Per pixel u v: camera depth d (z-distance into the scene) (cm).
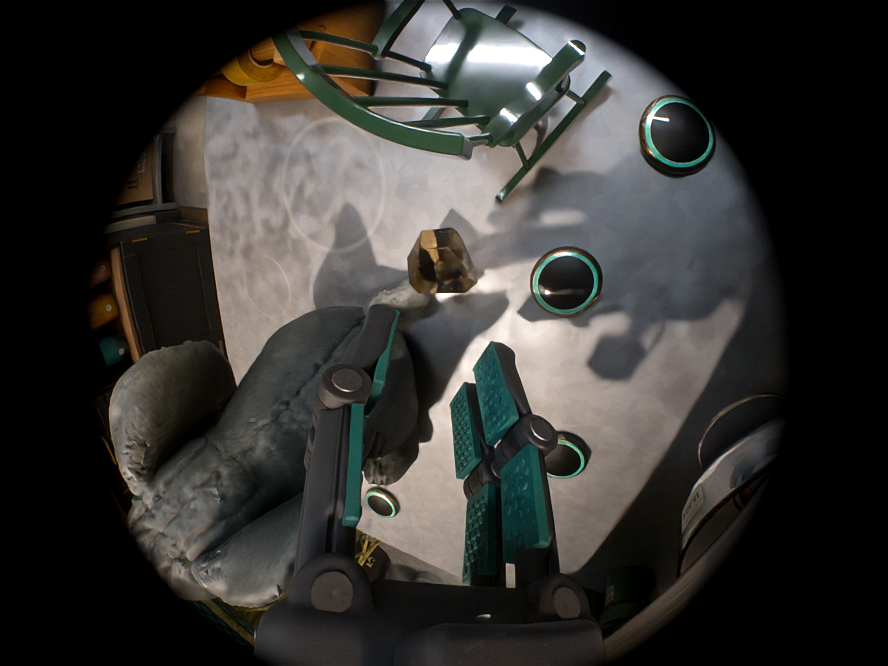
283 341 20.3
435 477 32.3
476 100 13.6
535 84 9.9
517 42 11.9
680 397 20.5
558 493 27.4
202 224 128.8
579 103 15.1
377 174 22.2
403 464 27.0
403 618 5.5
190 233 114.3
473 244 21.8
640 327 19.8
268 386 18.3
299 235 26.8
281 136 23.6
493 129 10.9
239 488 15.0
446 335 25.3
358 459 7.9
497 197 19.0
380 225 23.7
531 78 12.4
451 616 5.9
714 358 18.7
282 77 19.7
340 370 9.6
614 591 26.4
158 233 104.4
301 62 7.7
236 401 18.3
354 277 26.4
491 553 10.3
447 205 21.4
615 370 21.5
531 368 23.8
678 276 17.9
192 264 120.1
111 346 101.6
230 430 16.6
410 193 21.9
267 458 16.4
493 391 13.2
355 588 5.7
